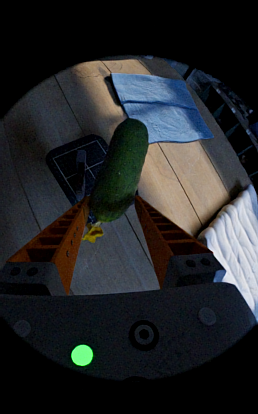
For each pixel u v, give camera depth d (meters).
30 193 0.246
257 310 0.343
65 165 0.270
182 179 0.350
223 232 0.316
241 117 1.146
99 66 0.352
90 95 0.321
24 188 0.244
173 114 0.380
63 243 0.076
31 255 0.073
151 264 0.289
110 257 0.267
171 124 0.371
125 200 0.149
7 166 0.240
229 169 0.414
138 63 0.403
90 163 0.285
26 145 0.257
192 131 0.388
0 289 0.052
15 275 0.053
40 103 0.280
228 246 0.325
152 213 0.121
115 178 0.141
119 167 0.144
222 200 0.378
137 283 0.272
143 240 0.292
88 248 0.258
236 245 0.334
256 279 0.357
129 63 0.390
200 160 0.382
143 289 0.273
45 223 0.245
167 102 0.377
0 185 0.232
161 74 0.420
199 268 0.062
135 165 0.152
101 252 0.264
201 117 0.417
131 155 0.150
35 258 0.074
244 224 0.357
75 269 0.246
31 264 0.060
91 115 0.311
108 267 0.262
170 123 0.371
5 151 0.243
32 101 0.275
